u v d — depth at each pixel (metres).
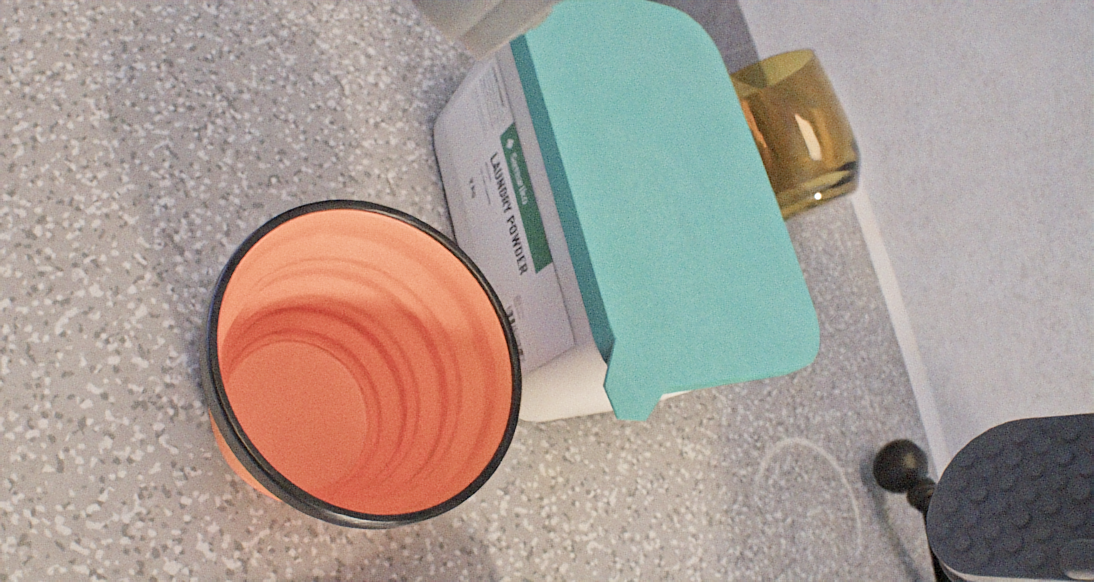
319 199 0.331
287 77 0.344
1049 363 0.470
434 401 0.284
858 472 0.465
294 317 0.289
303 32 0.358
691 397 0.408
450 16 0.079
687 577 0.363
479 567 0.308
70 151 0.277
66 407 0.245
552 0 0.071
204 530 0.257
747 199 0.341
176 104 0.309
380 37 0.383
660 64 0.343
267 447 0.278
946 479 0.124
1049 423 0.114
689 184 0.322
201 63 0.322
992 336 0.502
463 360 0.277
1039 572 0.099
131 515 0.245
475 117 0.341
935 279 0.538
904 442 0.449
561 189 0.287
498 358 0.268
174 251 0.287
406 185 0.359
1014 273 0.492
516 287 0.321
